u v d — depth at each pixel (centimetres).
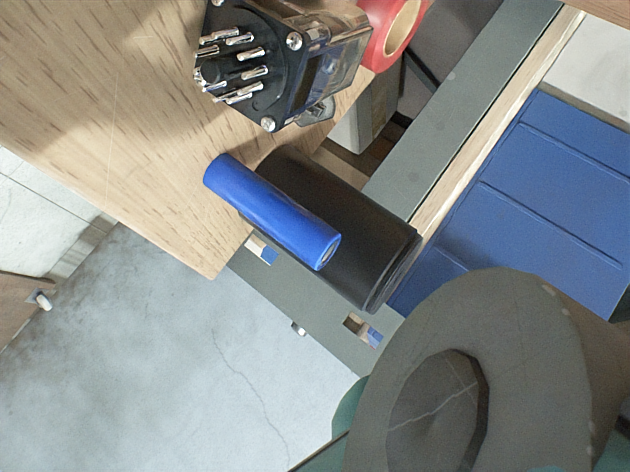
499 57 37.1
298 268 32.6
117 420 149.9
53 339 162.1
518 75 36.5
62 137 15.0
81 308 164.8
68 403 153.8
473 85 36.5
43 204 141.7
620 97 44.2
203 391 149.6
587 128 41.8
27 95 13.2
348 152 108.6
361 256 24.7
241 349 152.6
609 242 38.2
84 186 16.9
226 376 150.2
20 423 153.6
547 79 45.9
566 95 45.1
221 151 23.2
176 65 17.3
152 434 147.0
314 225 21.1
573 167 40.7
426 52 88.0
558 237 38.9
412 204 33.7
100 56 14.5
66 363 158.5
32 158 14.5
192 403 148.7
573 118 42.3
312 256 20.8
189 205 23.5
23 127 13.7
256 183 22.2
